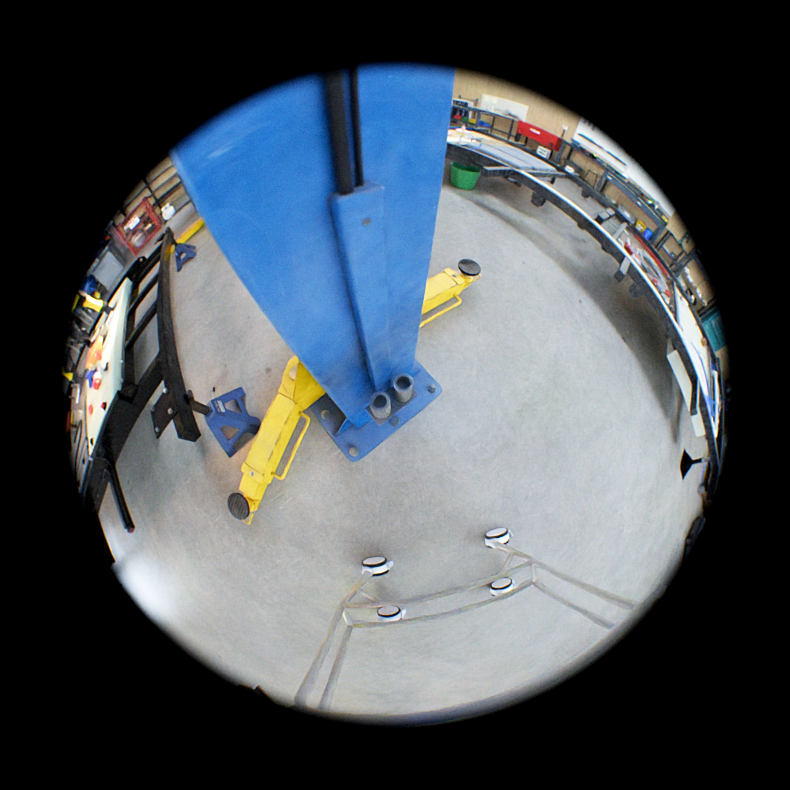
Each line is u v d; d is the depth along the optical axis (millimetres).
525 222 1578
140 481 945
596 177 1765
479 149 1252
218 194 100
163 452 1027
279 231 182
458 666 686
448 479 1043
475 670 656
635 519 905
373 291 338
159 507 915
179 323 1284
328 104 70
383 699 549
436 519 994
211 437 1072
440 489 1032
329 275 286
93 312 1624
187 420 632
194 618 652
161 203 2183
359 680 638
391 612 785
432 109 111
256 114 51
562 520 966
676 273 1571
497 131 2668
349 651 742
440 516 998
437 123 135
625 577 757
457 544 959
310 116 79
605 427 1098
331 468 1052
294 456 1062
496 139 1608
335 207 186
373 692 585
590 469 1035
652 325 1364
